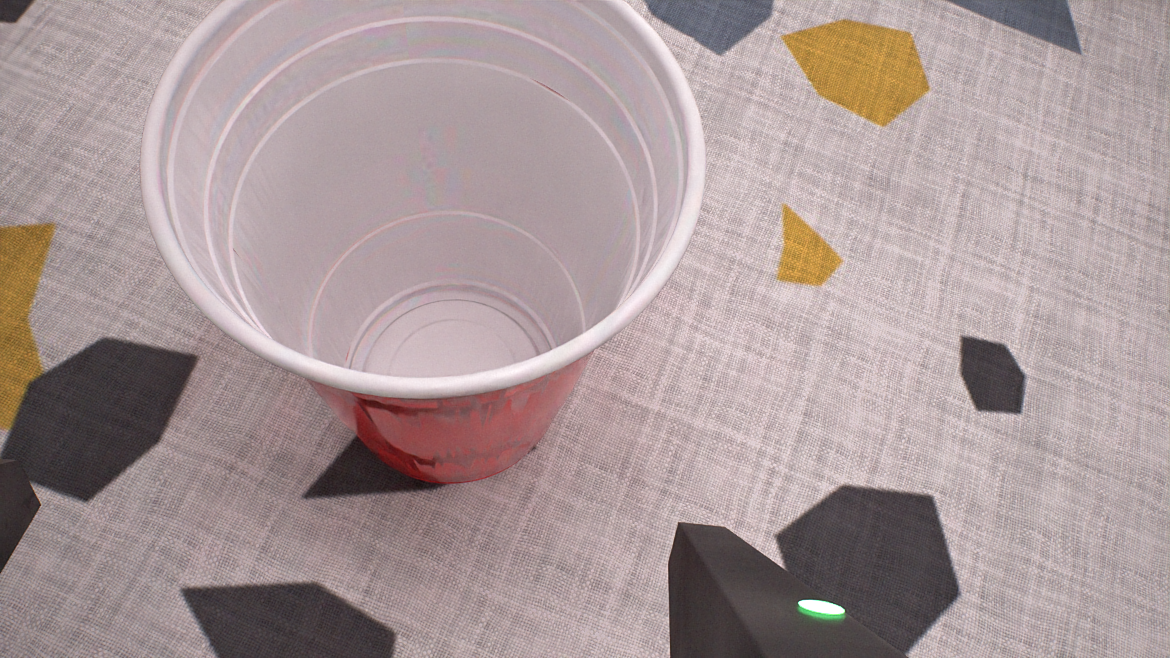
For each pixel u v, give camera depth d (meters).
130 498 0.238
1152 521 0.262
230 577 0.232
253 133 0.179
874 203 0.300
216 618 0.228
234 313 0.138
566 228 0.225
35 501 0.129
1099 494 0.264
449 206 0.239
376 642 0.229
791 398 0.268
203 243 0.158
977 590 0.249
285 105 0.185
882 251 0.292
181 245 0.146
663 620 0.238
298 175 0.199
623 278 0.188
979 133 0.317
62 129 0.283
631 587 0.241
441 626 0.232
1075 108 0.326
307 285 0.220
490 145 0.217
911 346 0.279
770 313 0.279
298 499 0.242
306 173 0.201
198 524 0.237
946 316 0.285
